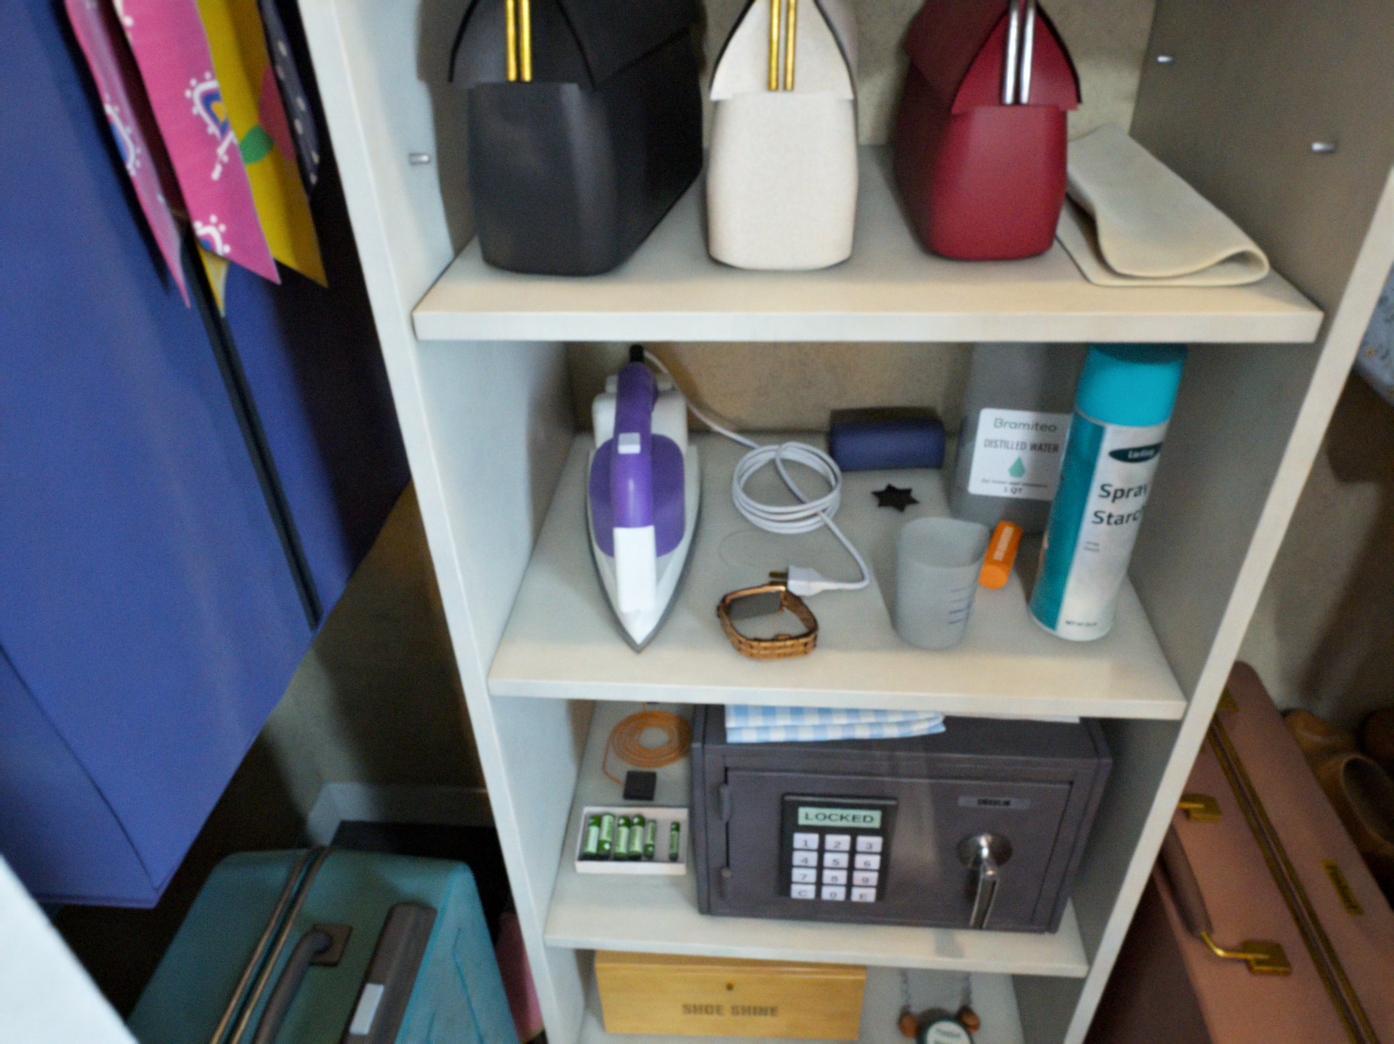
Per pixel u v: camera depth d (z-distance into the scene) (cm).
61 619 52.8
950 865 87.0
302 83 77.9
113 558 56.6
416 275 58.4
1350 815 101.8
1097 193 68.3
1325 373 53.9
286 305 76.0
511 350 79.5
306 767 140.0
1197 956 79.1
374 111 52.0
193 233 60.6
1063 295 56.0
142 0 49.0
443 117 62.5
